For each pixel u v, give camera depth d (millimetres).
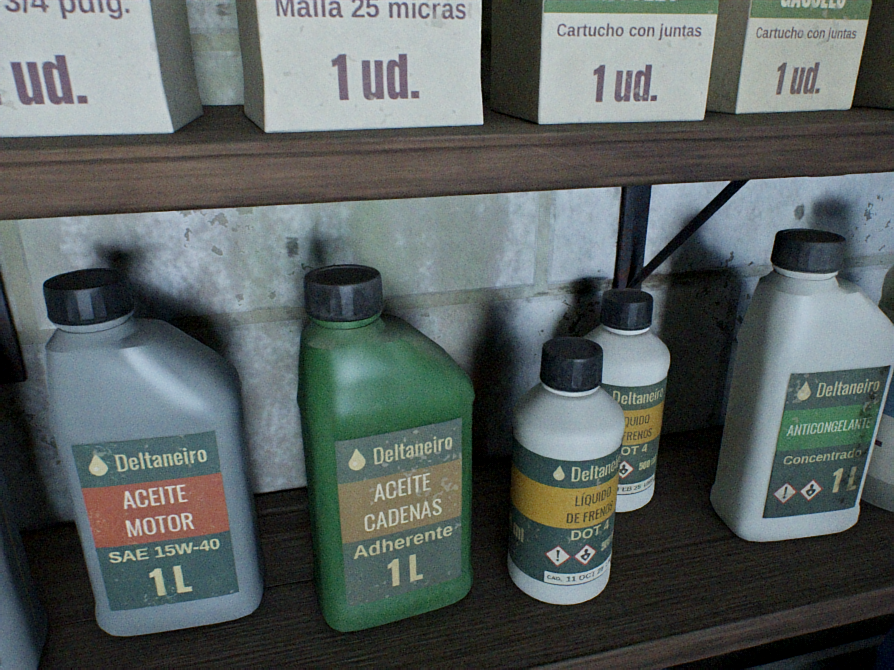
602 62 338
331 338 388
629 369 527
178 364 400
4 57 286
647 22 335
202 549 437
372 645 449
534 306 611
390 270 564
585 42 333
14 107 293
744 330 513
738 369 523
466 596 489
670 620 468
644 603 482
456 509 448
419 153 296
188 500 423
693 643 460
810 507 530
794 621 480
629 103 349
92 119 300
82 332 386
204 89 481
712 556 527
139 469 409
